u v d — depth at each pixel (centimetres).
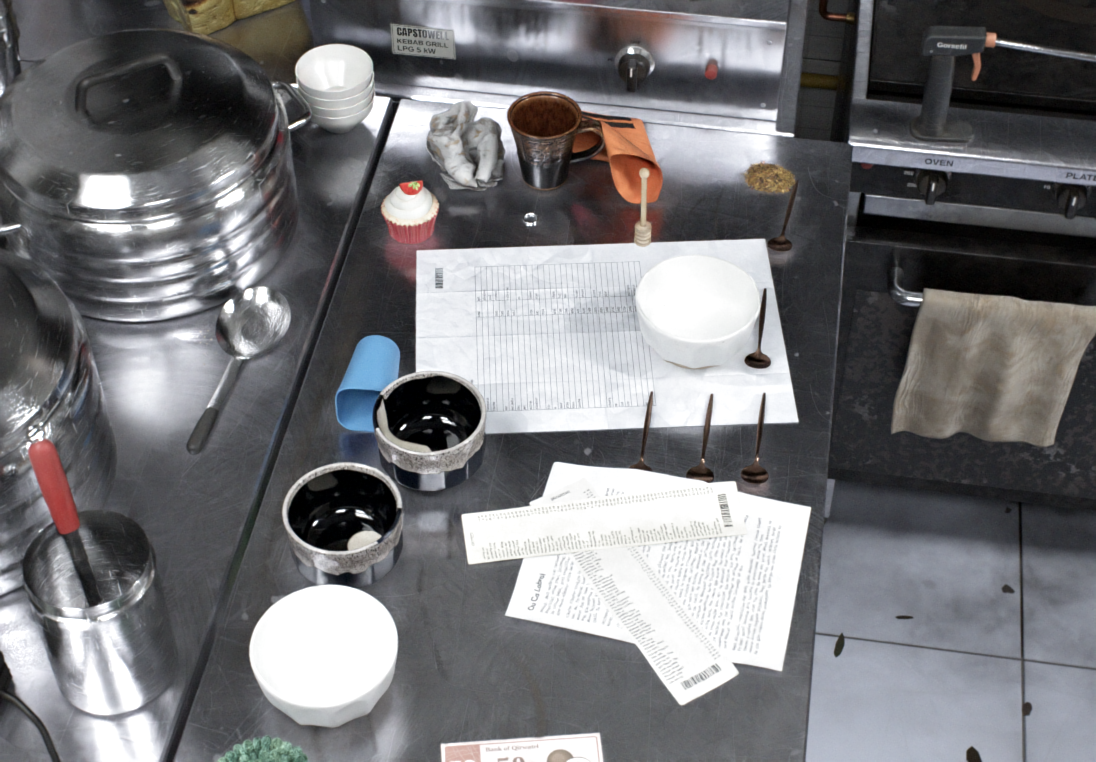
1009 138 244.8
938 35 233.8
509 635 187.2
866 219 262.9
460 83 251.0
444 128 236.1
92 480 192.9
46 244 210.7
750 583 191.4
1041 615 300.4
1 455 179.2
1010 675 292.7
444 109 244.4
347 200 232.1
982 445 285.2
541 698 182.1
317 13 246.4
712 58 241.6
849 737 285.0
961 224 260.8
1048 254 258.2
